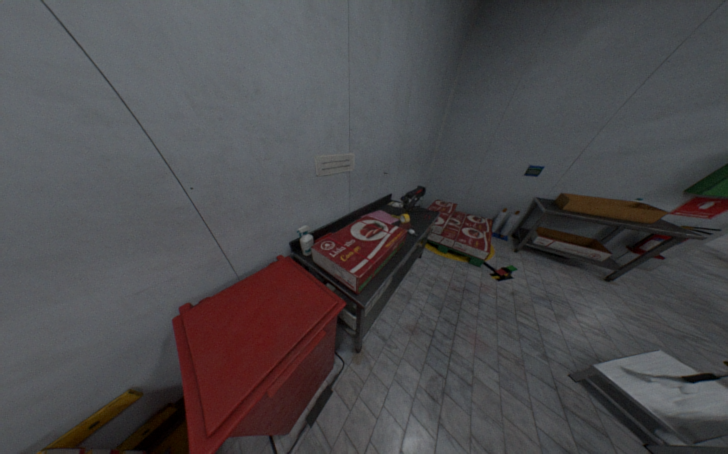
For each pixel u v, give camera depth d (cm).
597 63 187.5
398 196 247.8
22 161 43.1
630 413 102.9
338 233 112.1
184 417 99.2
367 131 136.0
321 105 95.2
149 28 48.6
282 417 74.2
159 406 87.7
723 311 180.7
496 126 249.4
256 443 91.3
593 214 194.5
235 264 89.0
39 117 42.7
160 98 52.8
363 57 106.8
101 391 69.3
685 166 184.3
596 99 194.8
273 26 67.6
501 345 134.4
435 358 124.3
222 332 61.2
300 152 95.3
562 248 220.5
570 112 207.1
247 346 57.3
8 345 51.8
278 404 65.0
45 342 55.4
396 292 175.0
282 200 97.2
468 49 237.0
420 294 173.8
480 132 263.2
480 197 299.5
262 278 83.7
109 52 45.8
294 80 79.7
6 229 44.9
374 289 89.3
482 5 217.3
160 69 51.4
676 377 110.0
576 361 129.3
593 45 185.6
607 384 120.2
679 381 108.6
